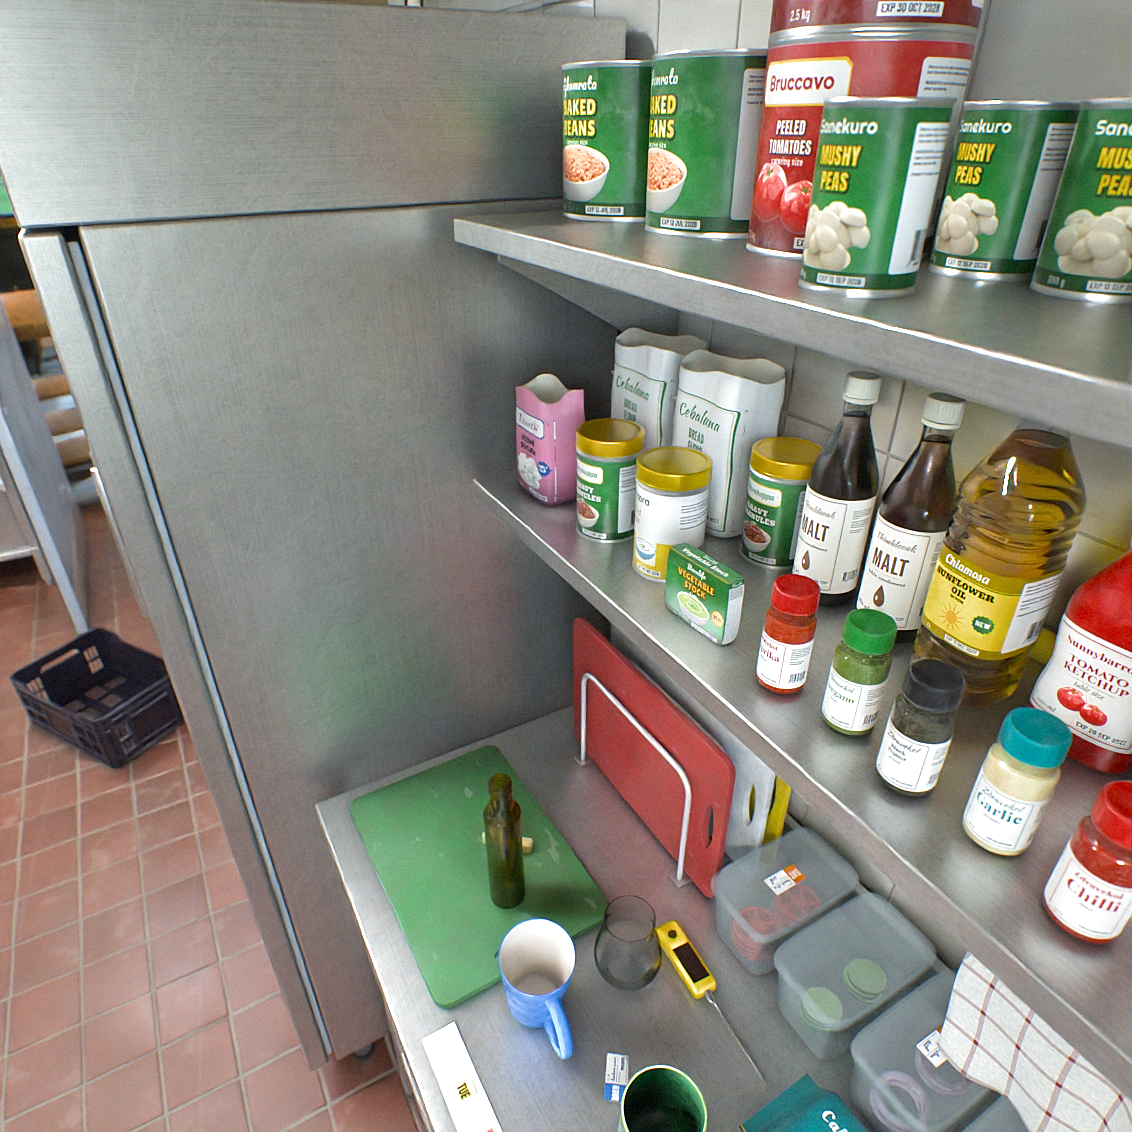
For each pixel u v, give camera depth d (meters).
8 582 3.496
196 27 0.738
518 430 0.992
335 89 0.820
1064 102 0.472
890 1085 0.844
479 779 1.229
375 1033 1.622
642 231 0.769
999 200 0.505
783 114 0.575
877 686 0.588
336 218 0.878
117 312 0.811
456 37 0.856
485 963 0.960
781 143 0.584
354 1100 1.634
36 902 2.052
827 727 0.629
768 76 0.587
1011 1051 0.652
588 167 0.824
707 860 1.016
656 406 0.939
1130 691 0.544
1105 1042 0.414
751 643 0.730
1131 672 0.537
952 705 0.517
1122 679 0.544
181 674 1.036
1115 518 0.619
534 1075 0.856
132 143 0.754
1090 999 0.432
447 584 1.190
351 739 1.232
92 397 0.837
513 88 0.911
